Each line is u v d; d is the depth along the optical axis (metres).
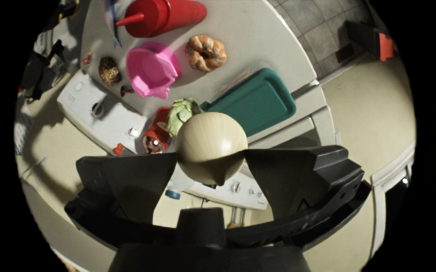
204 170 0.098
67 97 0.244
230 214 0.782
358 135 0.490
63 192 0.205
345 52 0.610
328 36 0.599
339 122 0.674
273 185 0.067
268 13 0.160
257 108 0.240
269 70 0.180
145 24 0.079
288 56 0.222
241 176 0.707
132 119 0.427
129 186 0.051
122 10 0.154
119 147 0.274
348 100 0.639
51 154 0.207
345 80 0.698
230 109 0.254
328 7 0.365
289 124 0.391
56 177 0.199
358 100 0.544
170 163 0.099
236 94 0.224
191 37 0.218
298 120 0.359
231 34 0.215
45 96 0.193
